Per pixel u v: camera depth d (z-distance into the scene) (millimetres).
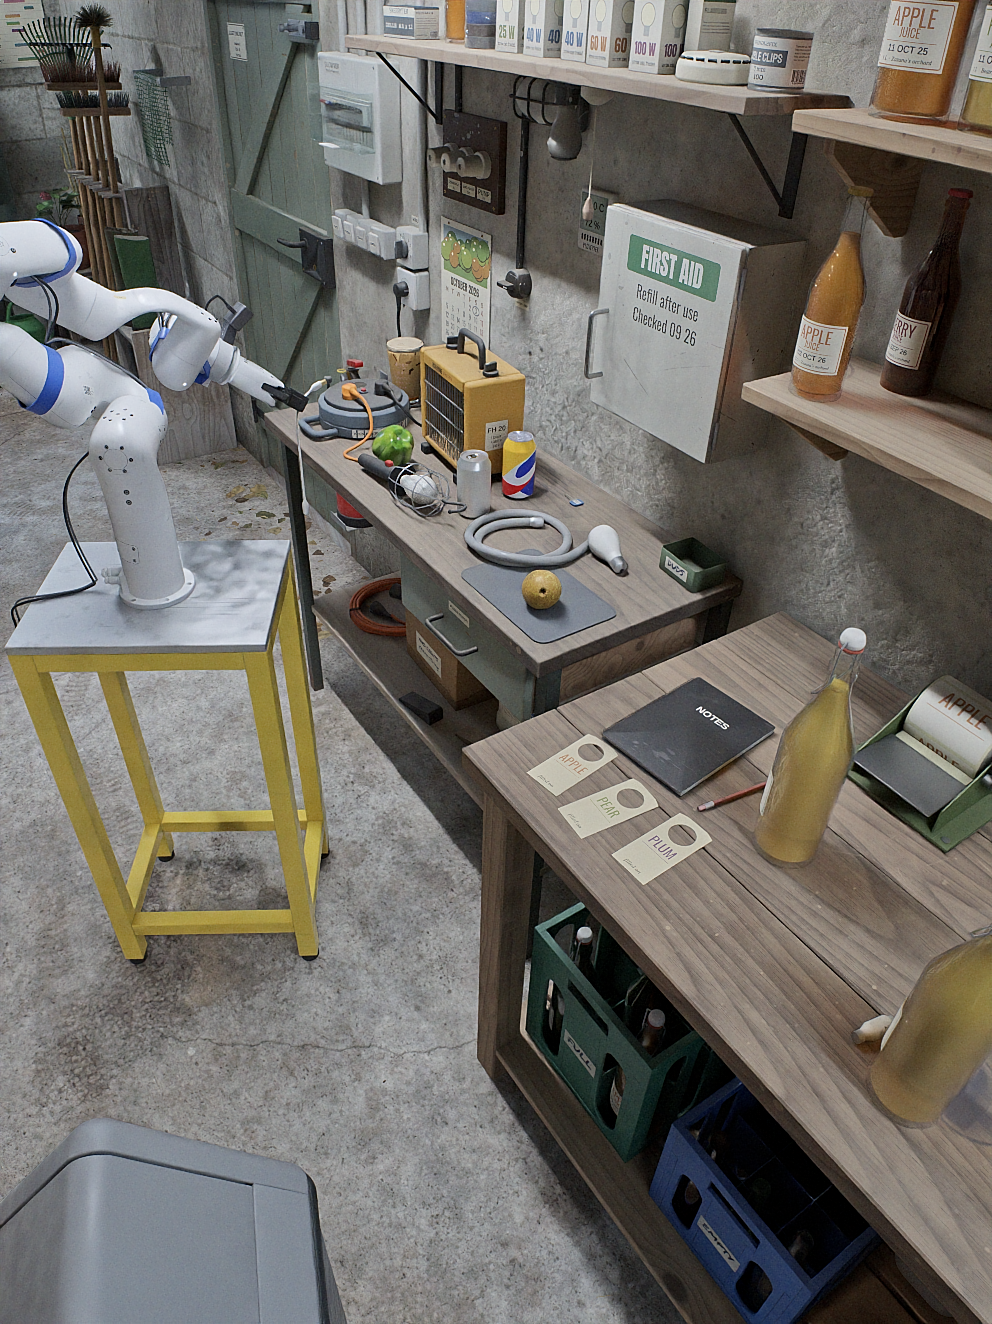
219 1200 895
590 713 1344
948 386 1194
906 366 1151
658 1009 1389
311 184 2624
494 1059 1715
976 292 1119
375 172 2133
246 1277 860
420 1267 1500
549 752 1276
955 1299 758
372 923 2048
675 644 1709
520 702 1549
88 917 2029
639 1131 1465
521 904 1449
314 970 1947
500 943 1481
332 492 3225
